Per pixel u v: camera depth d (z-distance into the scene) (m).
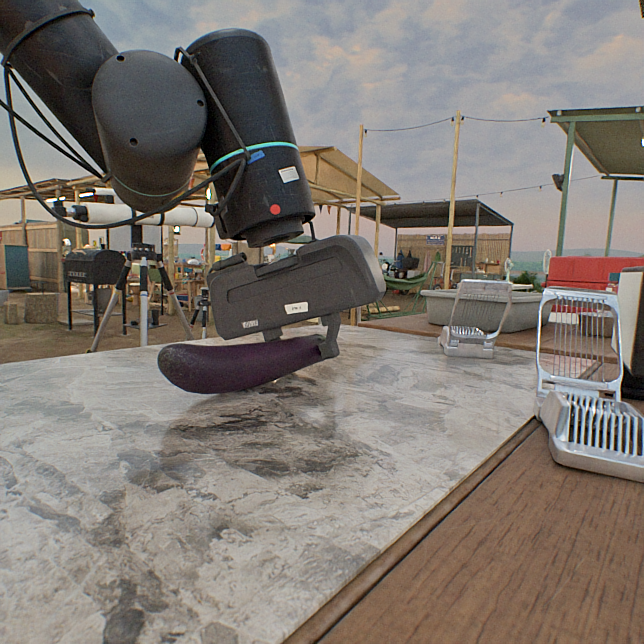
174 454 0.274
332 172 8.655
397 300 12.290
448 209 12.114
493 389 0.454
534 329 0.976
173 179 0.471
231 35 0.425
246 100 0.428
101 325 2.568
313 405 0.381
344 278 0.443
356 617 0.156
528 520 0.222
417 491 0.240
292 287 0.466
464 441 0.313
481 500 0.240
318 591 0.164
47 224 10.942
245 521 0.206
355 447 0.296
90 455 0.268
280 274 0.472
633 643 0.151
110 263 4.925
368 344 0.690
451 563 0.187
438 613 0.160
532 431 0.354
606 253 7.340
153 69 0.400
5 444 0.279
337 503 0.225
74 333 5.146
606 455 0.276
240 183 0.435
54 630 0.143
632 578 0.183
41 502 0.215
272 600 0.158
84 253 4.932
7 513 0.206
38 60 0.462
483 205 11.312
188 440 0.296
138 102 0.394
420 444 0.305
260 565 0.177
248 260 6.640
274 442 0.299
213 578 0.168
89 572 0.169
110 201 2.294
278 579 0.169
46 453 0.268
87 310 5.309
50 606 0.152
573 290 0.421
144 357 0.539
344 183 9.144
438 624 0.155
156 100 0.399
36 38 0.456
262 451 0.284
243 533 0.197
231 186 0.426
